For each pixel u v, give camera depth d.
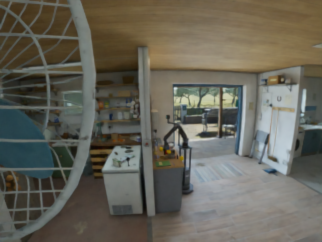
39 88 2.983
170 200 2.100
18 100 3.091
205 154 4.358
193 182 2.943
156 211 2.117
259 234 1.583
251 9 0.823
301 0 0.677
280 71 2.844
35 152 0.101
